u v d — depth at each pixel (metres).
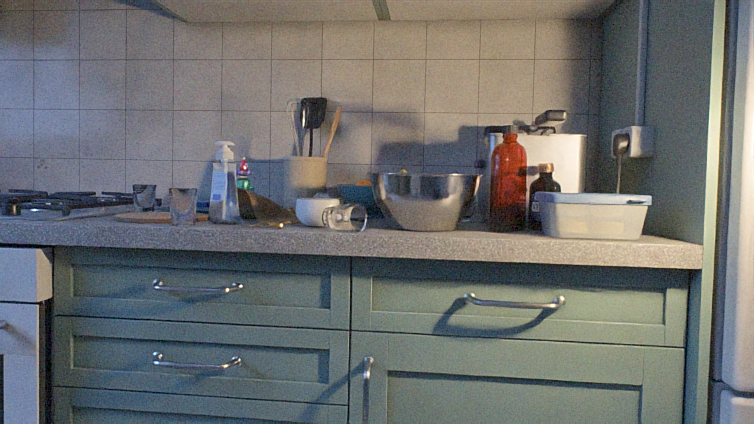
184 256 1.073
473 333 1.018
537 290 1.011
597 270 0.991
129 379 1.094
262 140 1.634
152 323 1.085
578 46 1.529
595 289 1.000
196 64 1.648
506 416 1.025
